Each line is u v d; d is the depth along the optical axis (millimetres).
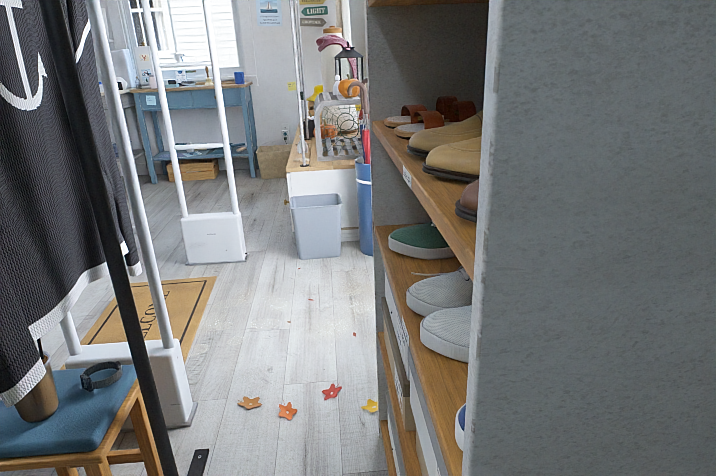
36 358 715
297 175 2560
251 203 3488
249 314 2007
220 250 2480
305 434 1365
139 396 1071
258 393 1538
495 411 354
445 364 609
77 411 921
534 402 354
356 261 2463
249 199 3585
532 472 382
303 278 2304
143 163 4451
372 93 984
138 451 1136
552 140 279
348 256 2526
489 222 296
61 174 846
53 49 718
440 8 933
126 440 1369
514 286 315
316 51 4212
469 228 396
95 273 932
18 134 720
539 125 275
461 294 695
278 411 1457
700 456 390
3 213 668
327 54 3233
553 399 354
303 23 4107
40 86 793
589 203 296
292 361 1690
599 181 291
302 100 4360
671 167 291
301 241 2456
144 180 4280
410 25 940
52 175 804
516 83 265
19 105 724
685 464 392
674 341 342
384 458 1274
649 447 381
